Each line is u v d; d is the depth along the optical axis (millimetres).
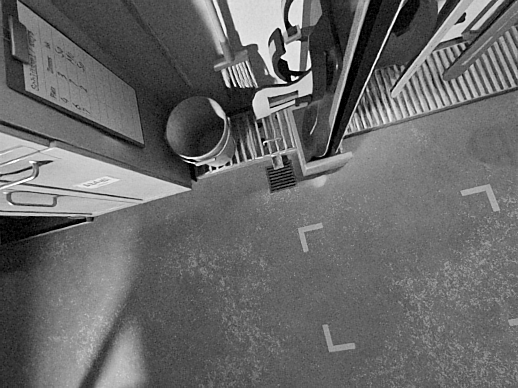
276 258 966
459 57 776
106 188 716
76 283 1128
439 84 880
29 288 1175
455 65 803
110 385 1040
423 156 905
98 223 1141
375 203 919
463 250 847
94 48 573
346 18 355
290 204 979
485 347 803
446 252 856
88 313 1098
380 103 951
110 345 1060
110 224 1128
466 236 850
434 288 850
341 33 388
